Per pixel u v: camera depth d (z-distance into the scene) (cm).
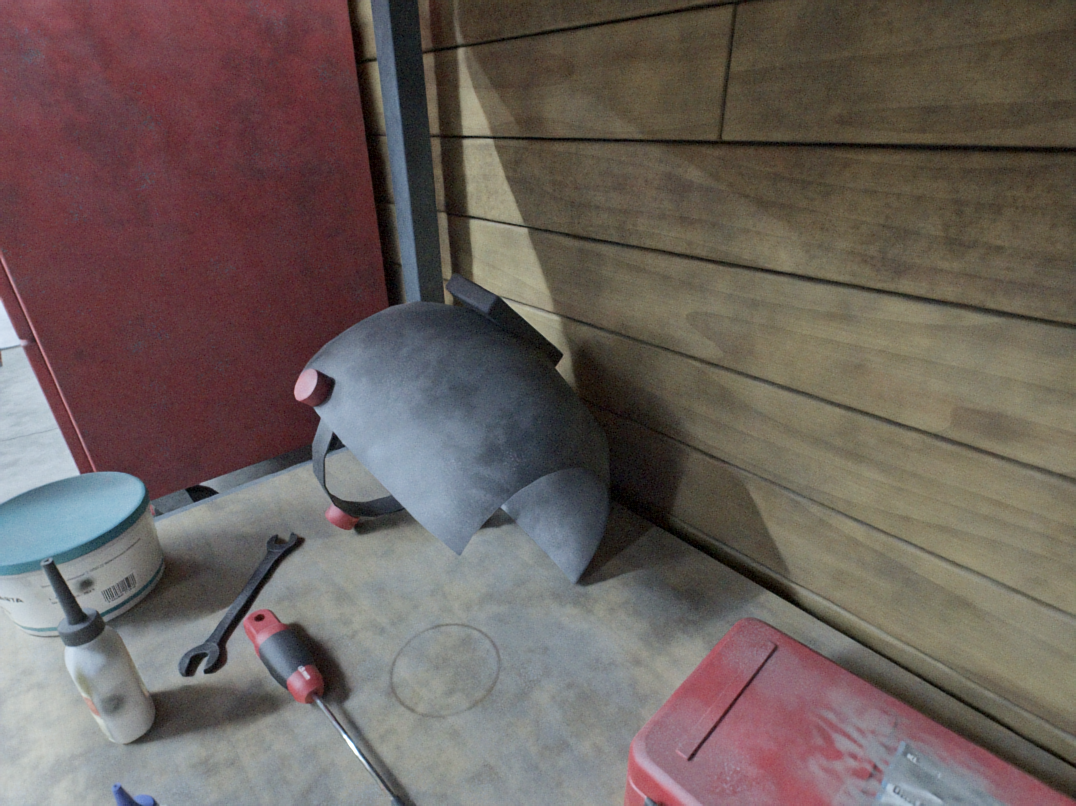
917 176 37.3
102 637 38.7
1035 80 31.9
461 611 51.4
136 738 41.0
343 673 45.9
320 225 81.5
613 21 51.7
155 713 43.0
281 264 79.8
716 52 44.4
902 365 41.6
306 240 81.0
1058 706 40.9
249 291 78.2
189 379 77.0
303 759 39.7
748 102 43.9
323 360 54.3
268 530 62.1
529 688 44.4
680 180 50.2
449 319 53.1
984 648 43.5
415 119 68.2
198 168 69.7
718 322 51.9
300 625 50.3
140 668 46.6
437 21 67.5
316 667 46.4
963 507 41.5
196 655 47.2
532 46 57.9
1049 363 35.3
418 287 76.2
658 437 62.0
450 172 74.8
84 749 40.6
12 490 104.7
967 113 34.5
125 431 74.0
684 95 47.5
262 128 72.8
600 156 55.9
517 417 43.6
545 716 42.3
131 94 63.3
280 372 84.8
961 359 38.7
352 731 41.5
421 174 71.0
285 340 83.7
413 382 47.0
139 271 69.3
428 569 56.3
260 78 70.8
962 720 41.5
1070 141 31.7
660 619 50.2
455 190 75.2
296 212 78.8
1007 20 32.0
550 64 57.0
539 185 63.4
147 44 62.8
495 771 38.8
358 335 54.2
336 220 82.8
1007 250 35.0
